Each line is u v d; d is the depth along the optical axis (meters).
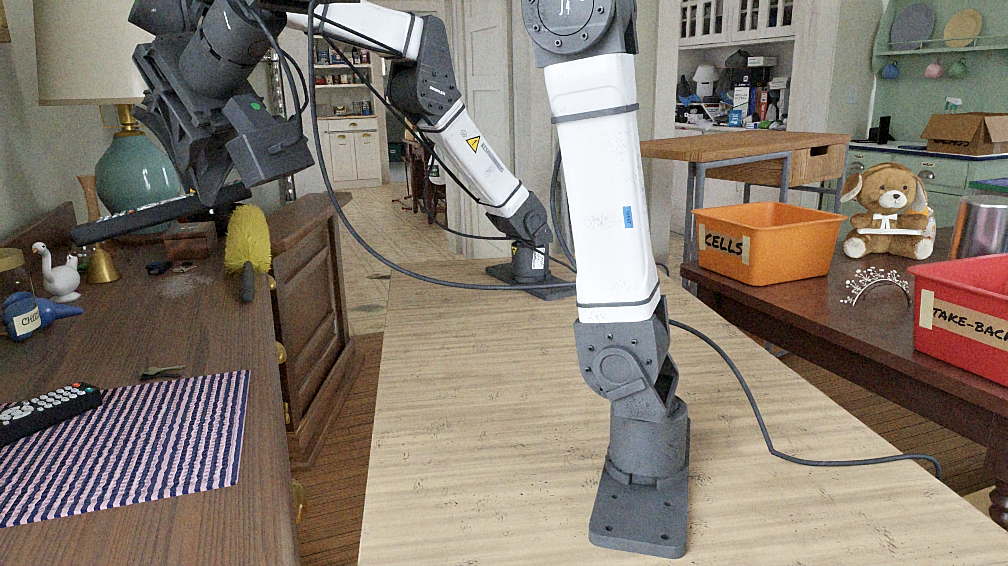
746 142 2.715
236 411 0.743
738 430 0.638
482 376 0.770
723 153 2.453
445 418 0.676
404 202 7.315
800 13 3.952
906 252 1.796
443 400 0.714
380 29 0.852
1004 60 3.430
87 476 0.625
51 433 0.705
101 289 1.227
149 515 0.570
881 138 3.868
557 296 1.032
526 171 3.525
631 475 0.542
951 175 3.359
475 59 4.263
